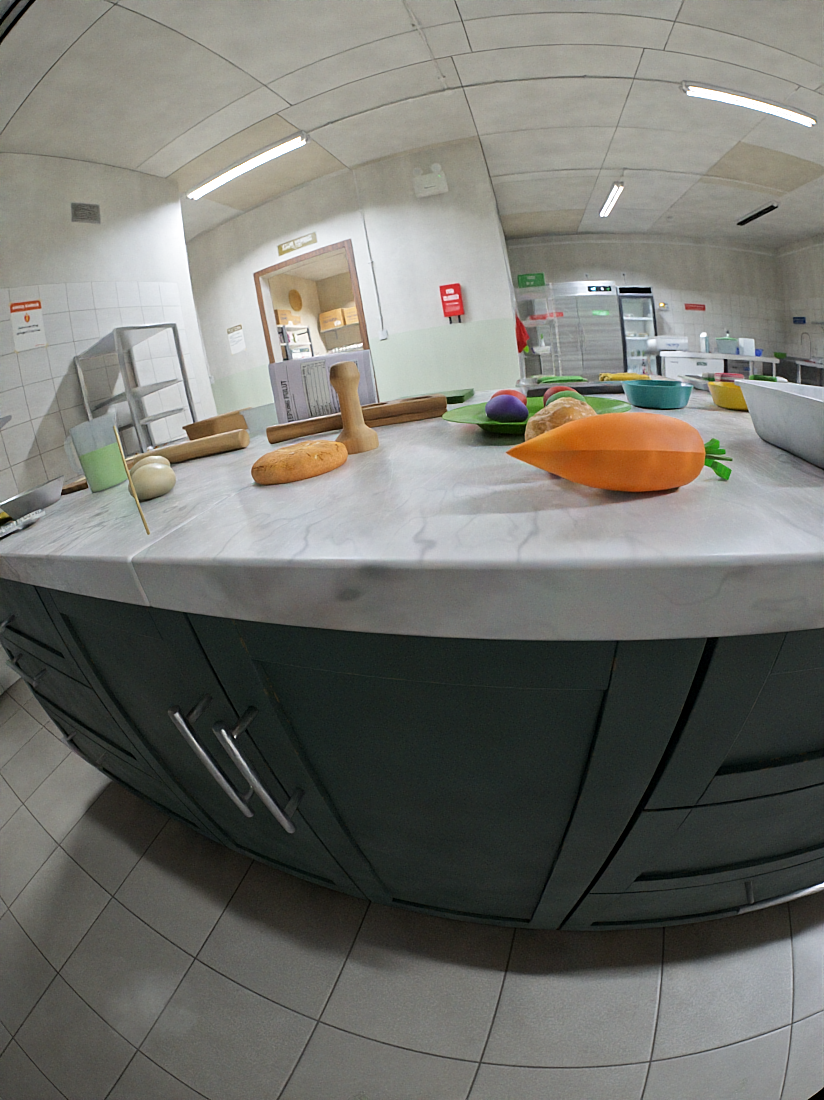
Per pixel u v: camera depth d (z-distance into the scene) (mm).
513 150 2497
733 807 206
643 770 212
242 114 1529
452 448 342
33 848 627
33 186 1067
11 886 480
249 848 616
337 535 201
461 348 3281
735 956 281
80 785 885
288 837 483
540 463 181
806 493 151
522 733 235
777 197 2100
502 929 519
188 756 447
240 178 2408
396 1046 313
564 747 231
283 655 256
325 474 329
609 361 5257
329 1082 235
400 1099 201
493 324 3105
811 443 177
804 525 125
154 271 2165
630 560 135
